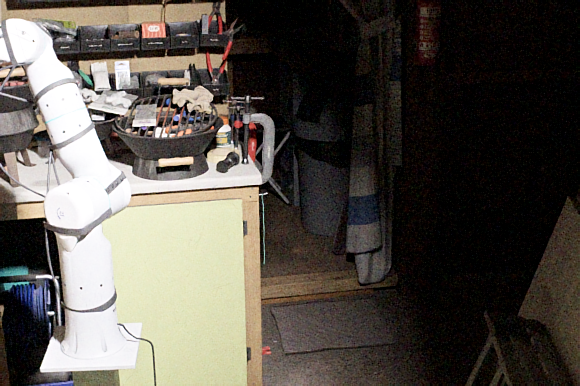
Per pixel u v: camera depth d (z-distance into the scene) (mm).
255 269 3016
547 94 4198
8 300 3097
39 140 3074
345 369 3641
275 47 5213
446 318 4071
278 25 5682
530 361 2818
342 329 3966
